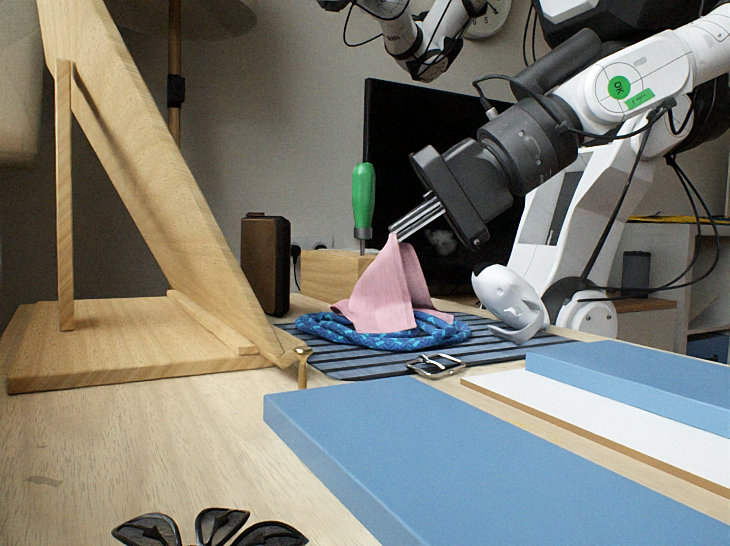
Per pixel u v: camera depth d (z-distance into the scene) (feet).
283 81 4.881
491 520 0.589
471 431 0.846
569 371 1.225
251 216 2.210
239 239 4.814
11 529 0.630
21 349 1.326
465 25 3.553
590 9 2.524
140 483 0.754
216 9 4.219
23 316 1.959
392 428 0.850
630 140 2.481
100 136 1.836
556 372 1.258
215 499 0.718
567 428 0.995
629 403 1.092
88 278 4.253
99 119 1.639
